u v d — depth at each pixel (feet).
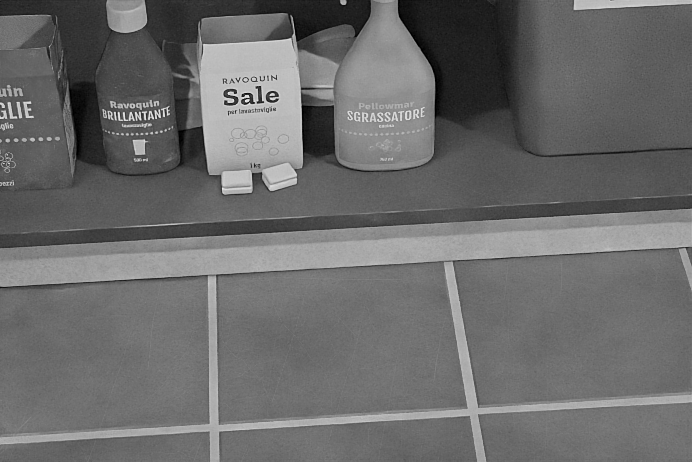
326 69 6.602
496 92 6.571
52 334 6.113
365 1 7.030
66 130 6.058
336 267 6.347
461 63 6.710
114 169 6.223
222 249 6.250
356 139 6.133
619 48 5.954
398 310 6.180
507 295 6.229
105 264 6.256
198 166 6.268
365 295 6.239
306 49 6.705
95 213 6.085
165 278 6.318
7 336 6.109
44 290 6.280
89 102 6.558
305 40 6.742
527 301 6.205
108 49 5.923
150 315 6.177
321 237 6.246
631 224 6.311
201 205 6.109
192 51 6.698
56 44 5.910
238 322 6.145
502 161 6.267
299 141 6.165
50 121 5.987
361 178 6.207
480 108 6.499
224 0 7.049
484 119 6.449
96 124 6.458
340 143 6.177
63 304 6.225
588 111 6.136
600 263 6.347
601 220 6.289
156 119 6.074
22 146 6.051
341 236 6.250
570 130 6.190
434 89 6.073
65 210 6.099
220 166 6.200
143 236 6.063
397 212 6.074
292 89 6.014
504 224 6.268
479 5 6.999
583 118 6.156
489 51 6.766
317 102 6.526
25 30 6.009
